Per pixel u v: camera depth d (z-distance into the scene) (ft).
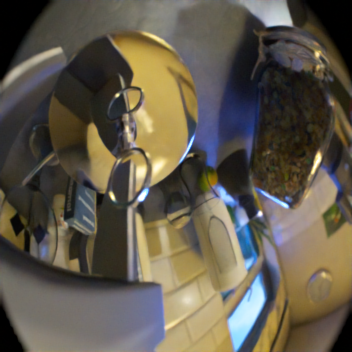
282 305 1.821
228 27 0.212
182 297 1.195
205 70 0.352
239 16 0.168
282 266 2.658
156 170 0.353
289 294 2.165
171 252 1.414
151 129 0.248
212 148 0.767
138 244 0.715
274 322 1.436
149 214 1.245
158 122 0.239
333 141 0.239
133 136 0.249
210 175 0.795
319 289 1.073
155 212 1.263
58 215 0.431
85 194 0.393
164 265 1.291
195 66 0.332
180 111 0.228
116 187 0.217
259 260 3.016
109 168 0.275
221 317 1.247
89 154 0.213
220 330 1.127
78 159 0.201
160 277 1.203
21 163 0.182
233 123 0.634
